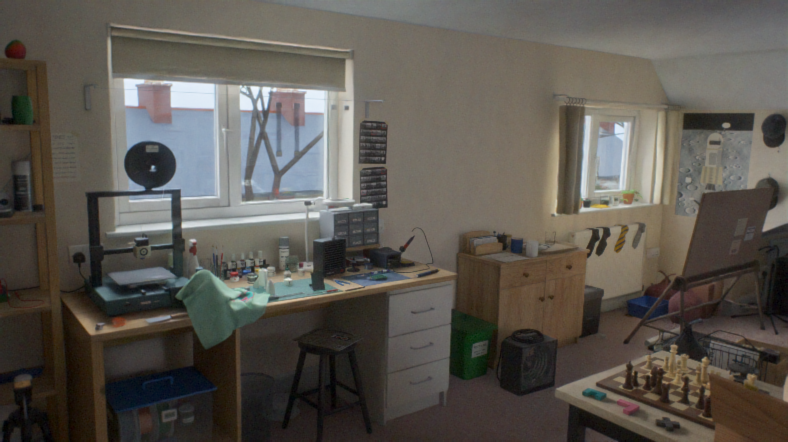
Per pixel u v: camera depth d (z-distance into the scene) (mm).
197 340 3048
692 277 4319
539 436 3155
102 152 2806
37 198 2622
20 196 2534
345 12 3438
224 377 2796
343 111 3655
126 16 2790
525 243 4519
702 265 4391
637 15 3323
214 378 2898
